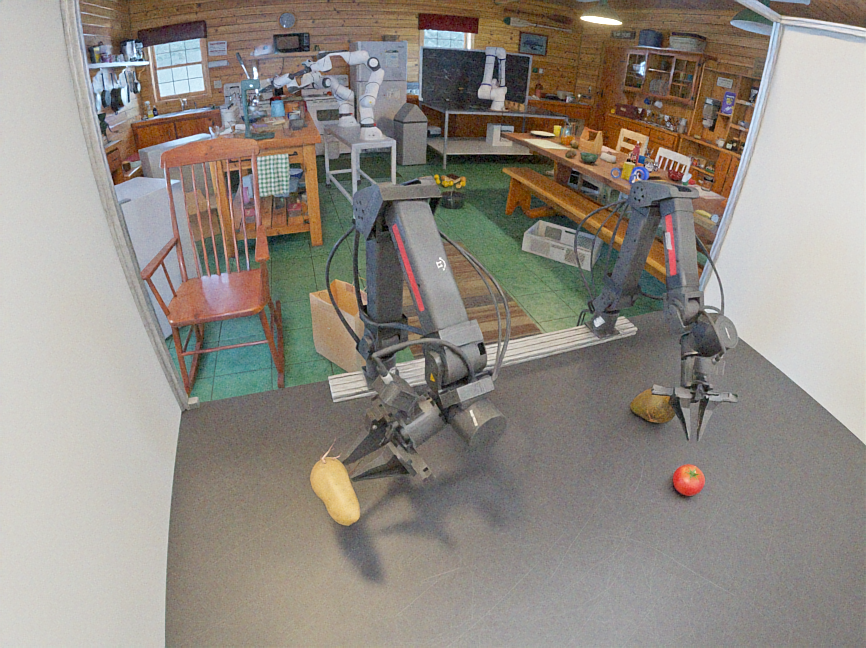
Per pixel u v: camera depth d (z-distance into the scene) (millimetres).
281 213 3329
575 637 448
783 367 897
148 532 477
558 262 3191
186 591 473
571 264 3164
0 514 218
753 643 398
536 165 5952
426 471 512
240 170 1930
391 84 5605
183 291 1859
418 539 577
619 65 5920
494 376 539
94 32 3440
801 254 807
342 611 479
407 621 473
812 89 671
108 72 3907
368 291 702
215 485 628
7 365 269
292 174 4155
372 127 3364
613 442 734
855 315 688
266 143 2679
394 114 5883
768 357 941
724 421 767
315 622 463
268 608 472
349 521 463
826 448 678
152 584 437
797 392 833
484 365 540
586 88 6881
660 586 496
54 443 320
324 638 446
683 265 696
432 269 528
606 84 6339
